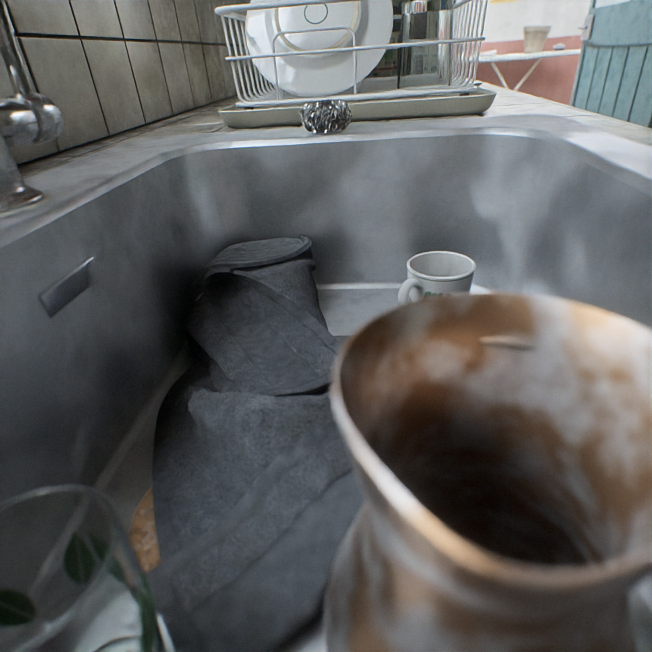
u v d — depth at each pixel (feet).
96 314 1.028
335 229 1.651
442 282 1.348
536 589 0.233
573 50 13.956
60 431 0.892
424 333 0.495
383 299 1.640
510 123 1.474
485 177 1.500
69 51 1.654
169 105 2.464
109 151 1.504
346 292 1.708
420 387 0.516
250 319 1.406
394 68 5.013
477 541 0.738
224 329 1.342
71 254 0.963
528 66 15.075
